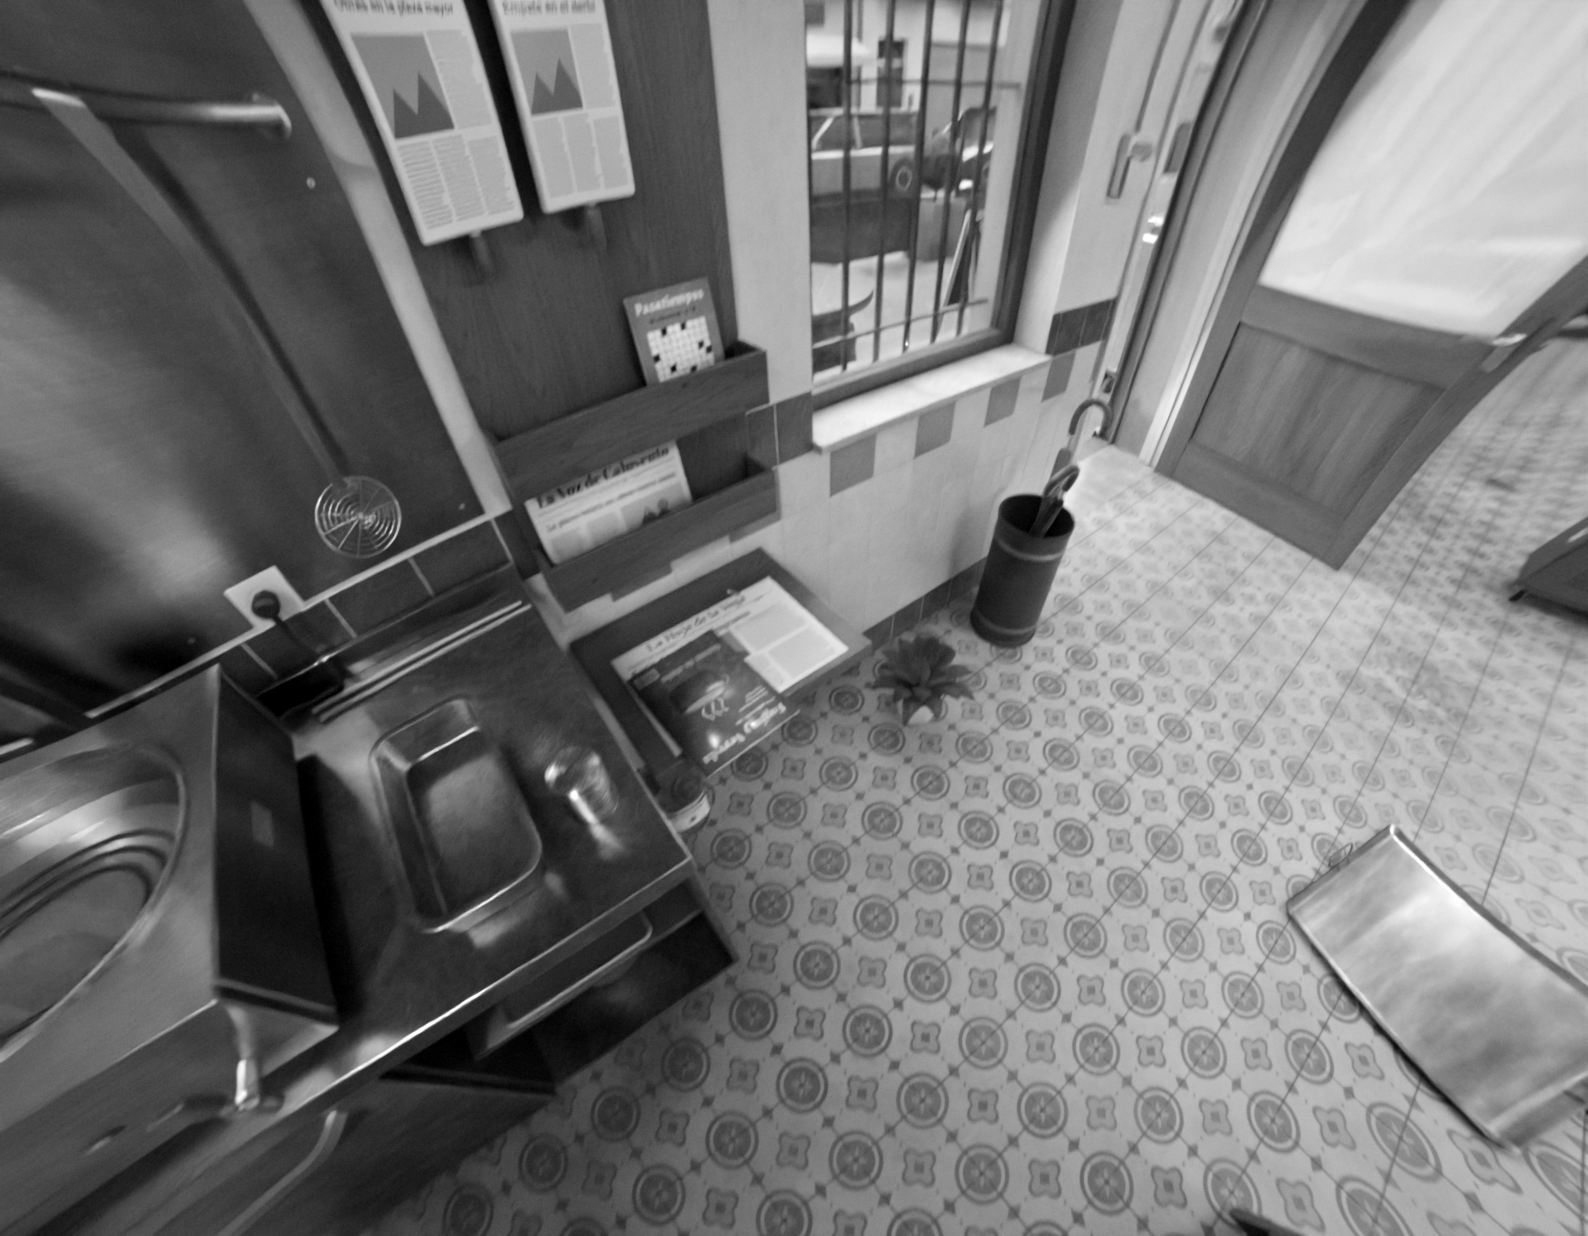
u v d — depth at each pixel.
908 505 1.651
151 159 0.453
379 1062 0.539
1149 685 1.914
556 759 0.683
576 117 0.588
